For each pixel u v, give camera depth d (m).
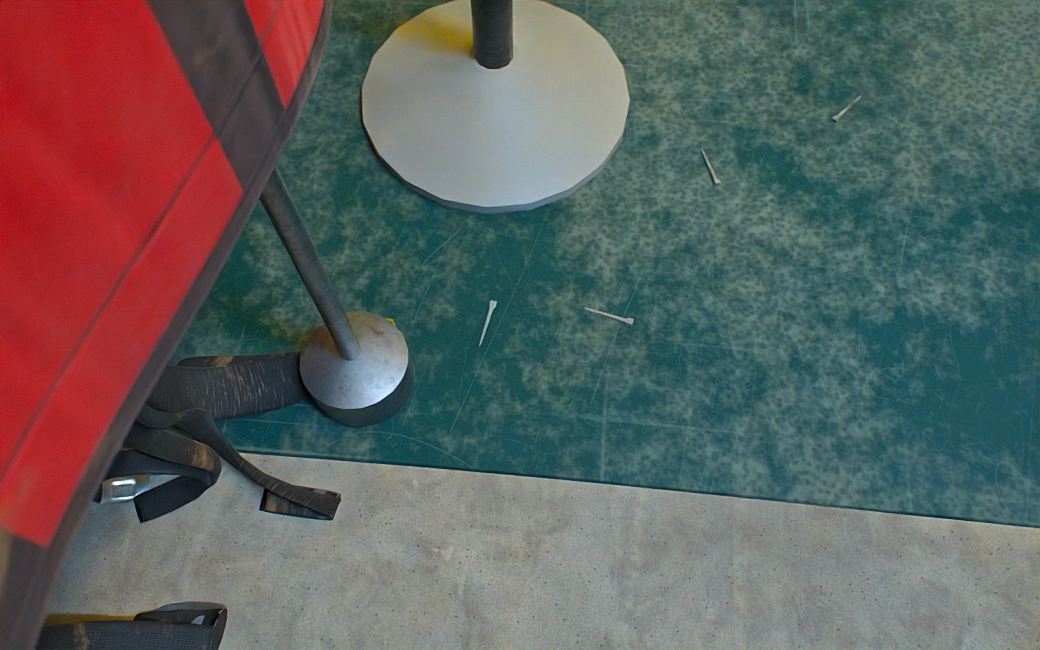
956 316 0.768
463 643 0.640
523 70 0.820
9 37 0.225
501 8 0.747
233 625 0.646
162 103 0.291
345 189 0.833
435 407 0.727
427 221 0.816
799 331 0.762
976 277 0.787
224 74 0.323
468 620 0.647
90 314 0.287
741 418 0.723
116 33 0.260
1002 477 0.701
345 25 0.933
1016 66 0.903
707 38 0.925
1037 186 0.833
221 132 0.332
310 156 0.851
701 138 0.863
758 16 0.939
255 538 0.676
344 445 0.711
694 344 0.755
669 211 0.822
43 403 0.275
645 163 0.849
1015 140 0.859
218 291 0.780
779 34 0.926
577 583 0.660
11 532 0.272
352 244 0.804
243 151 0.352
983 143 0.857
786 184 0.836
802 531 0.679
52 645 0.578
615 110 0.854
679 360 0.748
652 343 0.756
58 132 0.250
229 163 0.344
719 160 0.850
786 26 0.932
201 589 0.658
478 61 0.812
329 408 0.682
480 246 0.803
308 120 0.872
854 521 0.683
